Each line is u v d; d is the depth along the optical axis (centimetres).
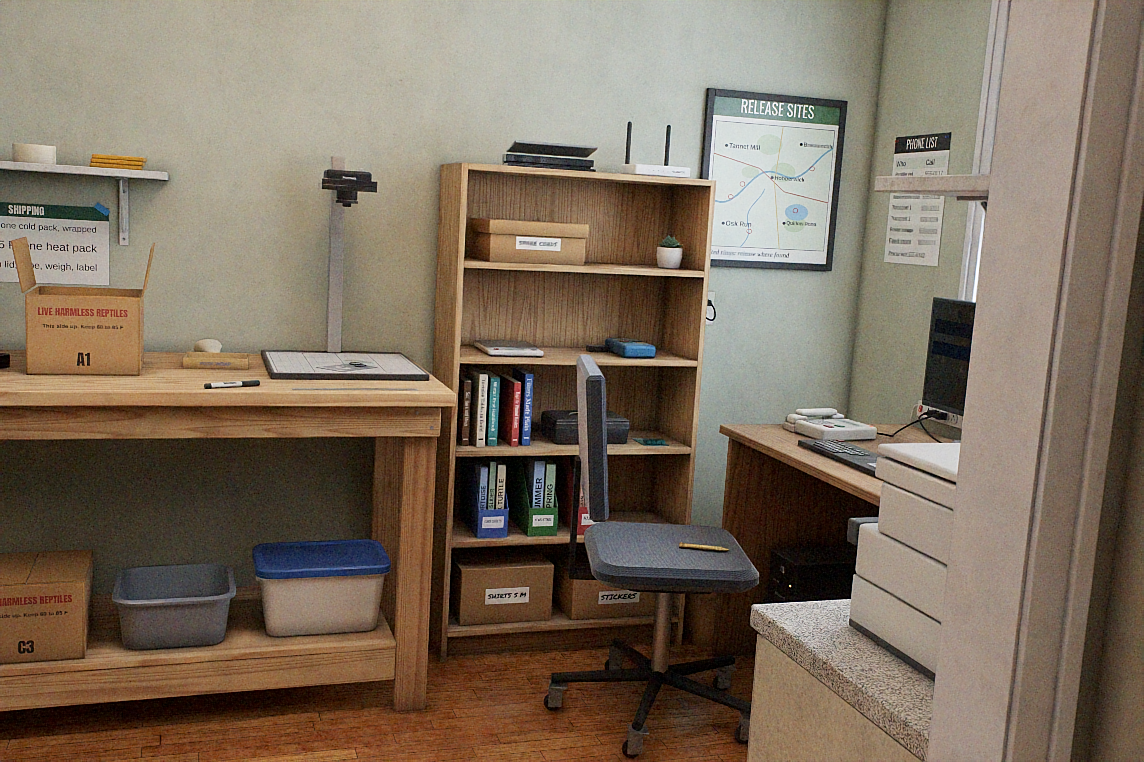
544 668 348.7
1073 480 122.5
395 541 356.3
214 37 330.6
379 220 353.4
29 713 301.6
